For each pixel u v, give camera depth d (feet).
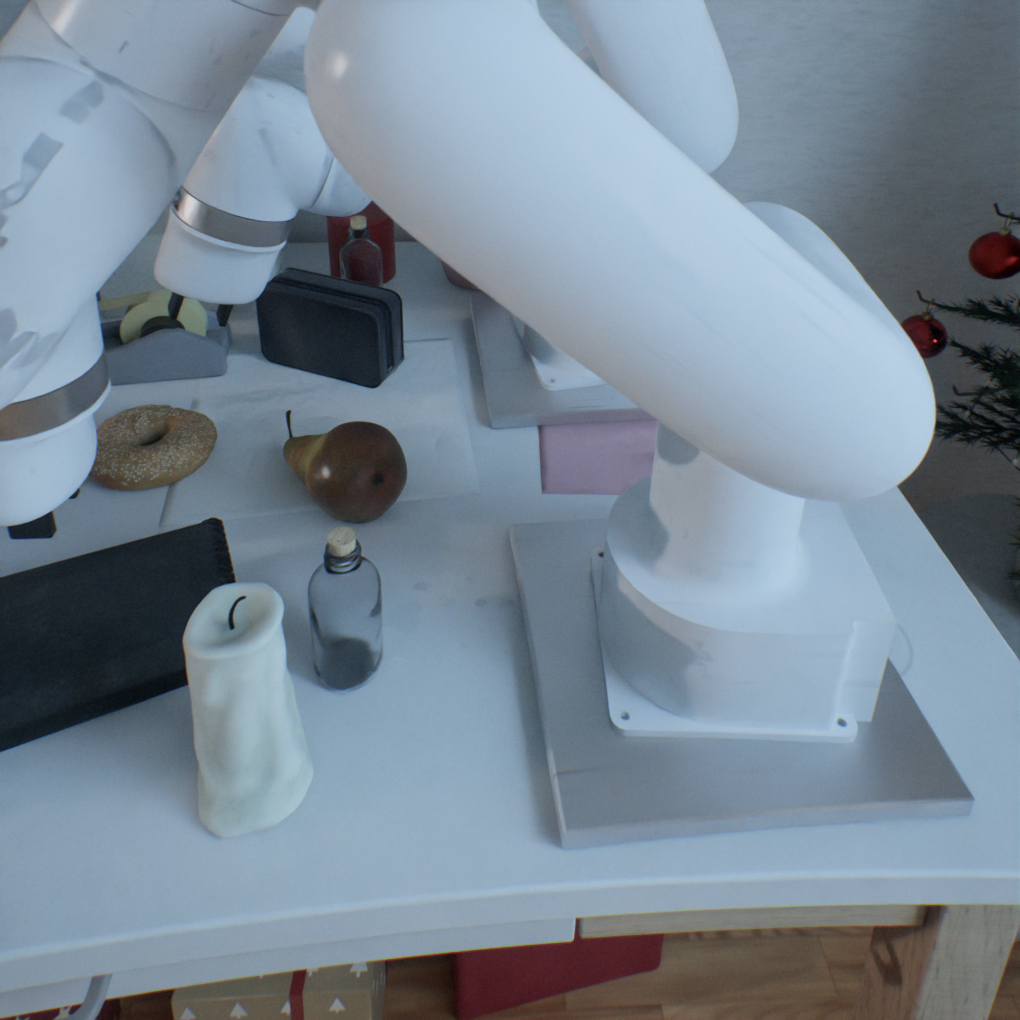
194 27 1.149
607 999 3.541
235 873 1.503
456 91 0.872
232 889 1.485
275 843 1.540
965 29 3.361
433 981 3.569
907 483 4.370
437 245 0.971
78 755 1.669
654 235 0.942
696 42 1.923
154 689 1.729
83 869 1.514
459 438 2.437
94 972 1.461
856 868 1.540
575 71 0.912
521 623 1.915
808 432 1.059
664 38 1.875
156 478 2.218
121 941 1.438
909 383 1.086
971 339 4.009
